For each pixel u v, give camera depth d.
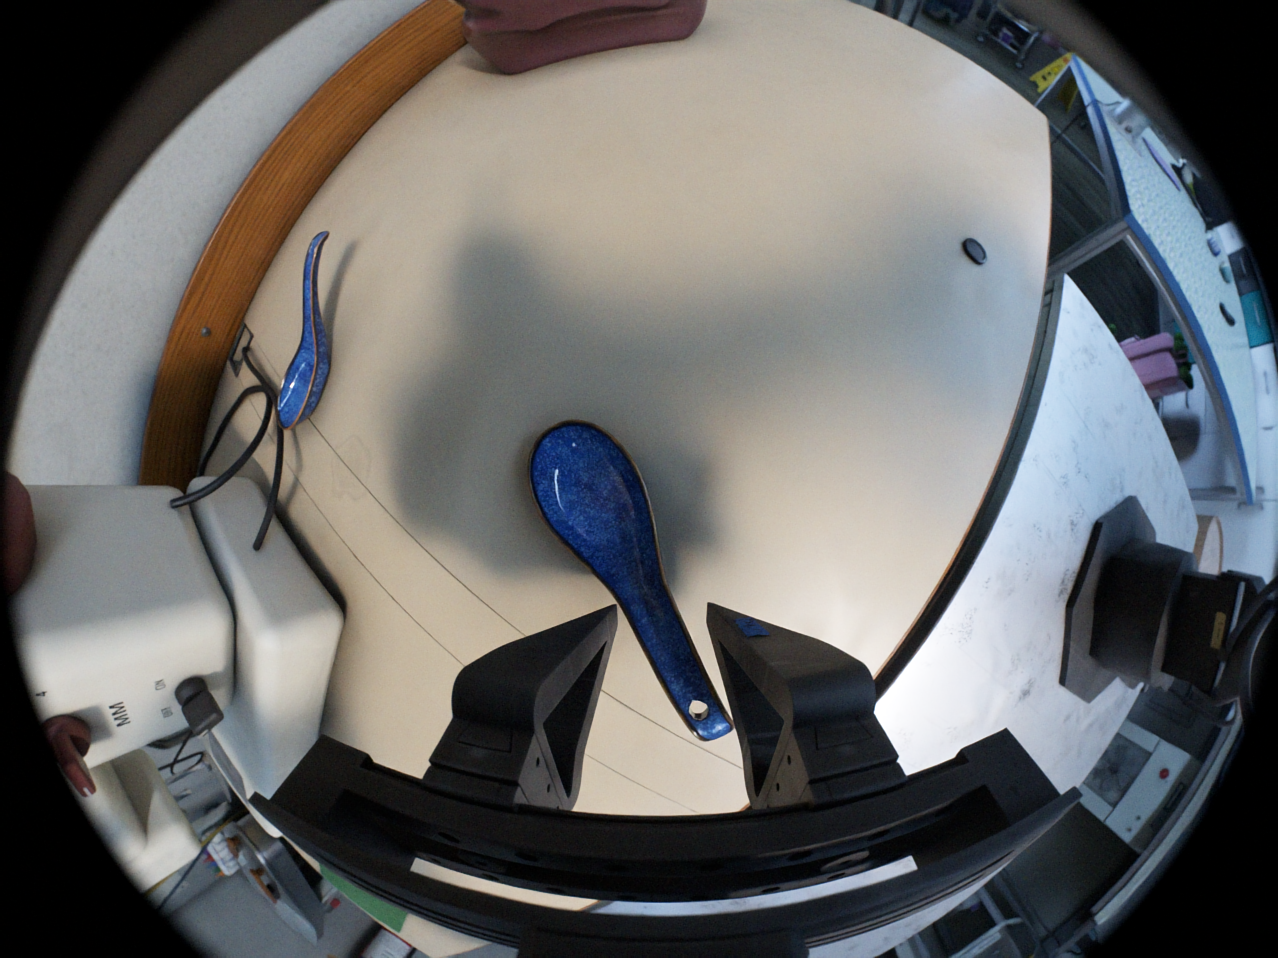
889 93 0.142
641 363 0.163
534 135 0.174
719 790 0.156
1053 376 0.172
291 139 0.141
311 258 0.140
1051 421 0.173
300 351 0.176
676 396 0.161
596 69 0.171
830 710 0.057
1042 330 0.192
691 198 0.161
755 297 0.157
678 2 0.122
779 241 0.155
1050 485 0.174
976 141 0.133
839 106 0.148
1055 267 0.501
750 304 0.157
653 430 0.162
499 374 0.172
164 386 0.154
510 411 0.171
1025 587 0.176
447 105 0.188
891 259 0.147
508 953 0.662
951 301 0.143
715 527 0.158
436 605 0.176
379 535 0.181
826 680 0.060
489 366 0.173
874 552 0.149
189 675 0.076
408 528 0.178
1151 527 0.138
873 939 0.169
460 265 0.177
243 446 0.208
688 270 0.161
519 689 0.063
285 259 0.208
